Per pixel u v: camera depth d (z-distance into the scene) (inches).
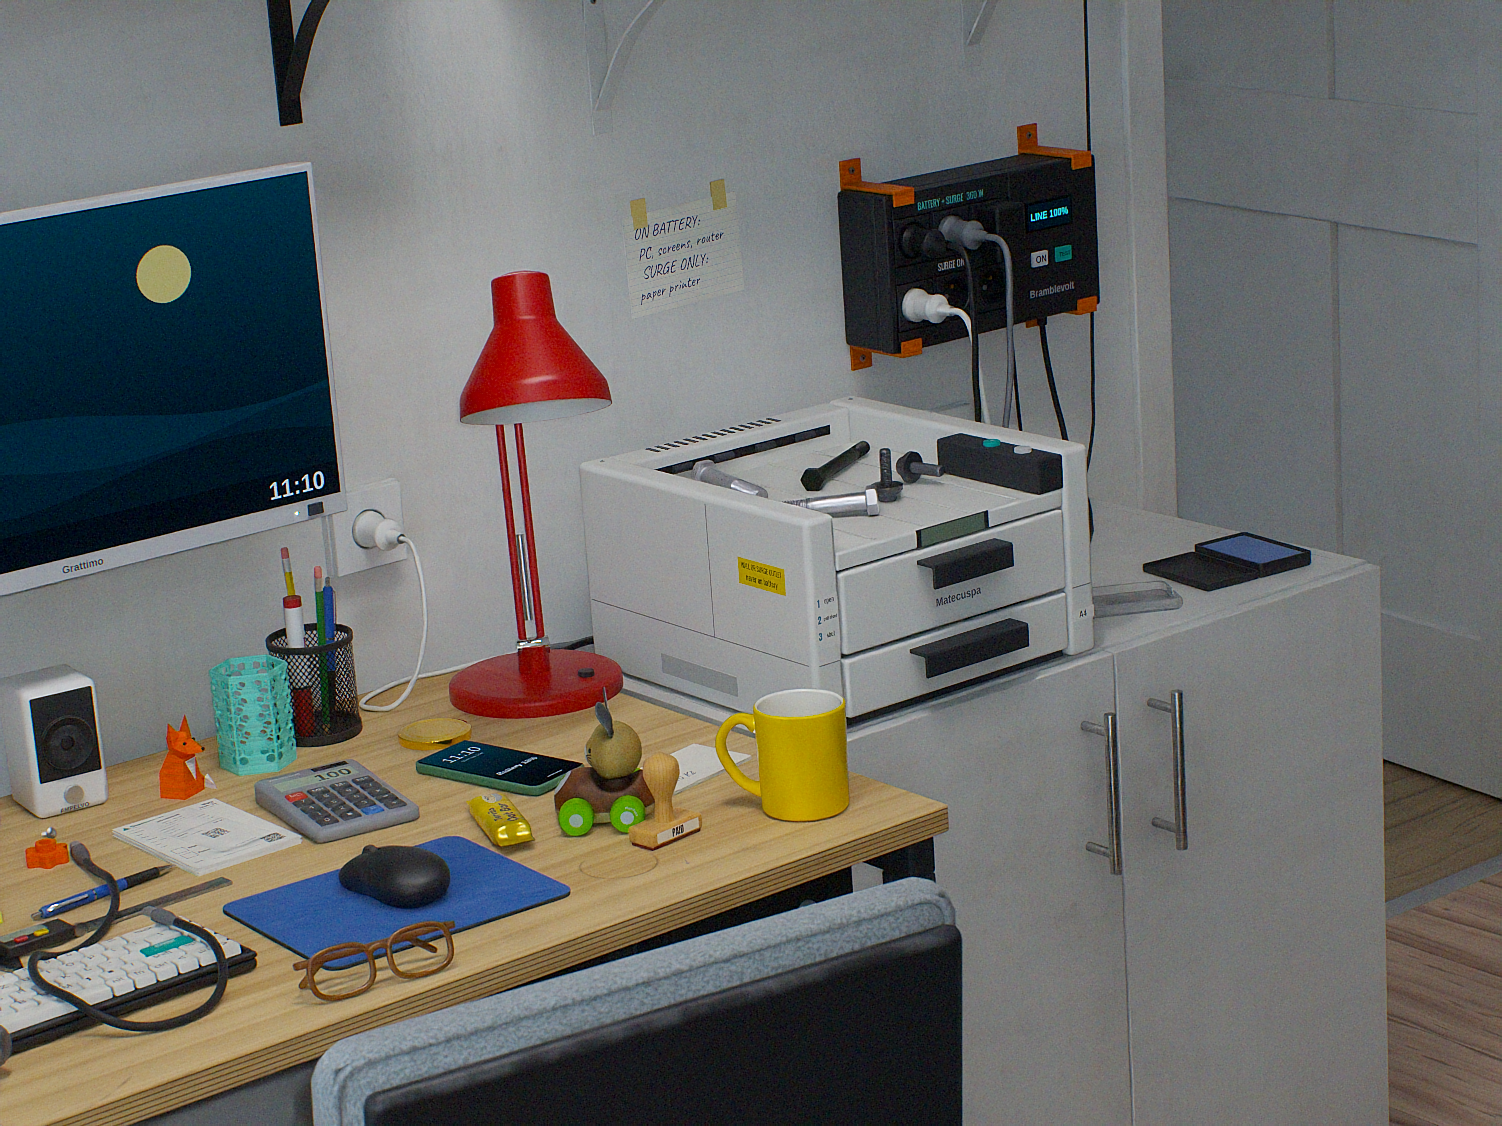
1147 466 155.80
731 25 136.75
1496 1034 162.22
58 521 114.89
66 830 117.08
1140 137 151.75
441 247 129.85
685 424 138.90
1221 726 136.11
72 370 114.21
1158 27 151.24
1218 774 136.51
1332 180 193.09
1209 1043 139.08
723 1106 78.42
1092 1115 135.37
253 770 121.49
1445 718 194.51
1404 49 186.86
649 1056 76.86
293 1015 99.95
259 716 128.43
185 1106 129.46
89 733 118.36
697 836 112.29
